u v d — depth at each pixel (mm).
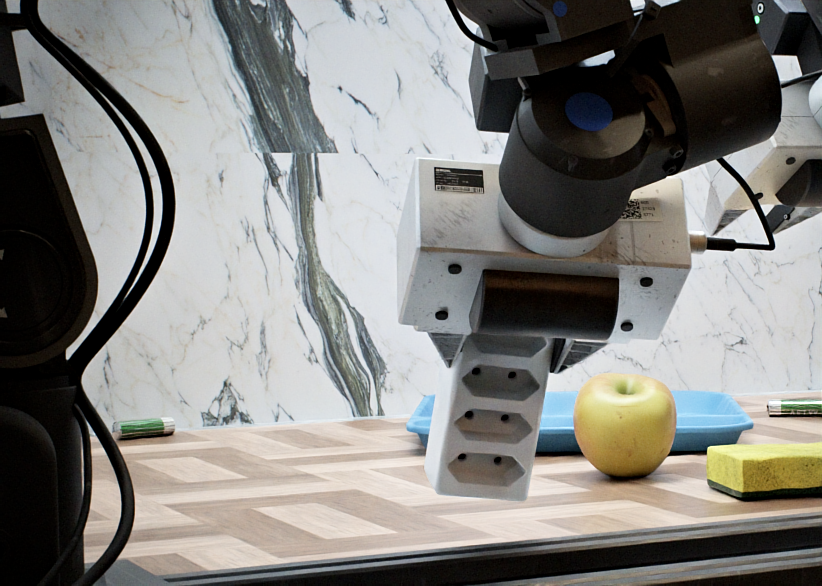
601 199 854
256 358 1675
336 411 1712
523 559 894
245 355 1670
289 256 1682
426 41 1729
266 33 1660
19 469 701
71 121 1588
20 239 710
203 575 843
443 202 897
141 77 1612
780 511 1191
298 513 1193
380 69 1710
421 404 1607
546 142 836
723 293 1891
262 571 855
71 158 1590
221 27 1641
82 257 723
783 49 1242
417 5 1723
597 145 839
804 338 1939
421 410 1570
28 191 710
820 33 1236
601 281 909
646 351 1855
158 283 1630
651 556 926
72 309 720
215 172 1647
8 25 720
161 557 1049
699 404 1699
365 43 1702
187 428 1644
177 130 1629
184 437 1574
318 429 1624
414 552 895
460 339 979
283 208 1677
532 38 863
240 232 1661
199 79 1635
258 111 1661
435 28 1732
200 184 1642
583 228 870
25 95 1570
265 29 1659
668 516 1175
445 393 1012
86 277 724
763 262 1910
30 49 1569
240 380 1669
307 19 1676
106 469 1390
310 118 1683
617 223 912
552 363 1014
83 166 1595
